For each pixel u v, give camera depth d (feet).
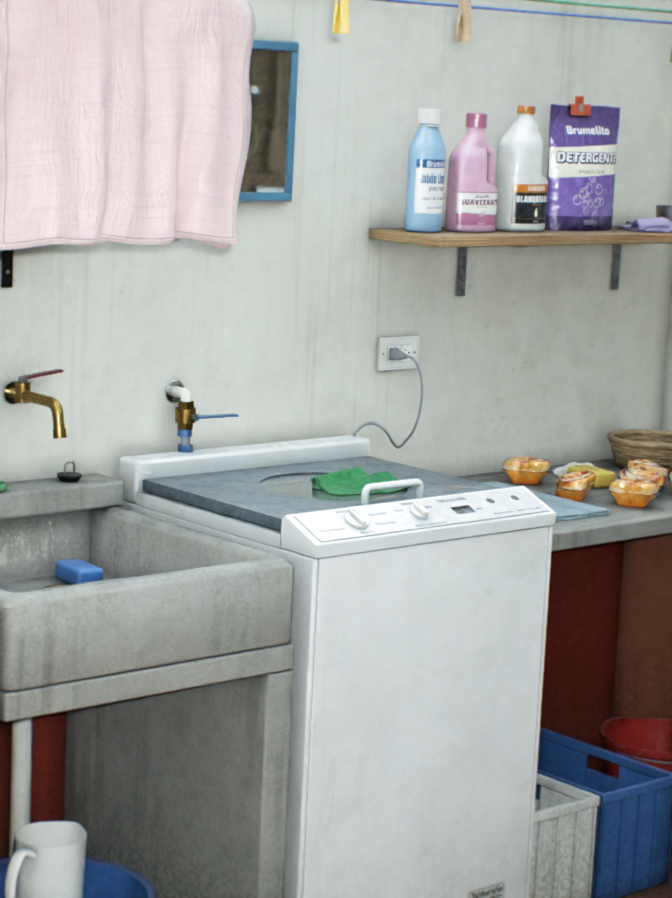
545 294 16.301
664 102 16.846
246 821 12.580
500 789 13.733
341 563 12.520
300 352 14.792
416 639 13.023
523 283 16.126
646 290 17.053
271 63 14.169
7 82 8.404
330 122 14.648
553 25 15.909
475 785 13.572
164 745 13.148
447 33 15.227
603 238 15.558
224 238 9.145
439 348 15.657
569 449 16.749
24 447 13.430
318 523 12.569
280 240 14.522
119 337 13.775
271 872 12.582
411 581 12.919
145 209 8.894
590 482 15.240
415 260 15.365
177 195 8.983
